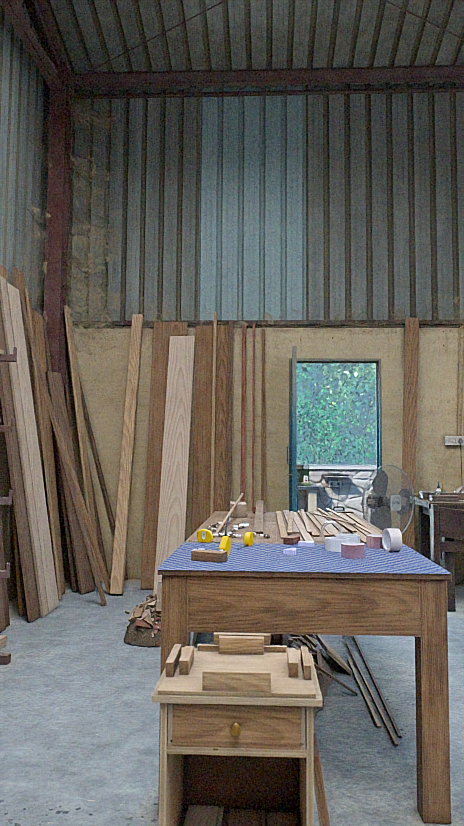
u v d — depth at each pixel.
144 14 5.898
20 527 4.672
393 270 6.491
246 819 1.955
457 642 4.192
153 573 5.826
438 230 6.493
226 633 2.067
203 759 2.052
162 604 2.194
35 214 6.125
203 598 2.190
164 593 2.197
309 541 2.813
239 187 6.645
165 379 6.277
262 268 6.574
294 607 2.174
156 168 6.675
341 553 2.492
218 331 6.385
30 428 5.118
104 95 6.754
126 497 5.804
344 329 6.359
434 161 6.560
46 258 6.085
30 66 5.990
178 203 6.657
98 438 6.388
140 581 6.188
